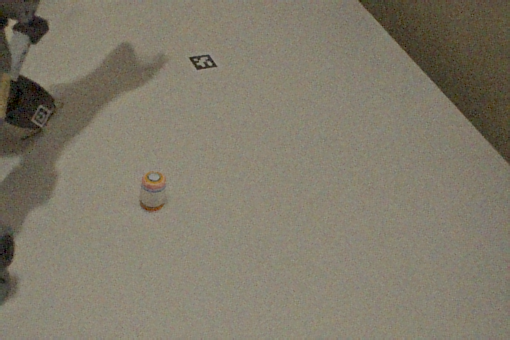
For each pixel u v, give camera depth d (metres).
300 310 1.357
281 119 1.714
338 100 1.787
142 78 1.754
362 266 1.446
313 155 1.644
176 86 1.749
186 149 1.608
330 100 1.784
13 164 1.517
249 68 1.830
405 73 1.895
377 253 1.473
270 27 1.962
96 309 1.306
